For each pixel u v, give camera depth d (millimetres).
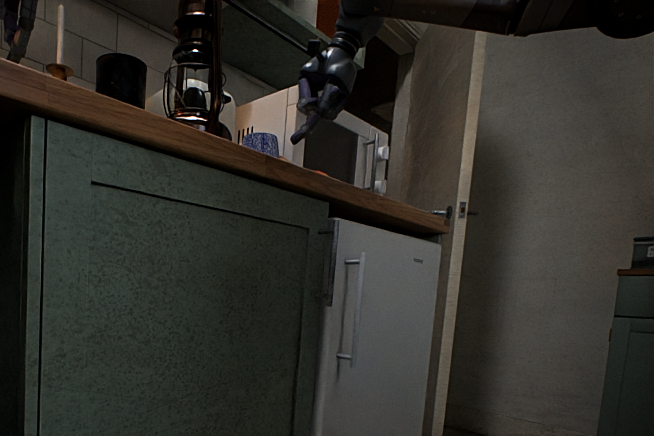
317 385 945
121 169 595
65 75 822
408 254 1120
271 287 831
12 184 564
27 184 525
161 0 1159
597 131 1978
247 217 770
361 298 911
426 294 1214
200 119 721
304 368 913
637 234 1887
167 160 641
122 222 613
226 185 720
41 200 530
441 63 1912
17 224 553
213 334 748
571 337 2056
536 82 2141
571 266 2052
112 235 605
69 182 550
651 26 608
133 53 1234
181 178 660
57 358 564
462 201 1645
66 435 584
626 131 1908
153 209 644
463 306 2396
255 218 783
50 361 559
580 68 2018
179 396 714
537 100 2139
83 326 583
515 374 2222
